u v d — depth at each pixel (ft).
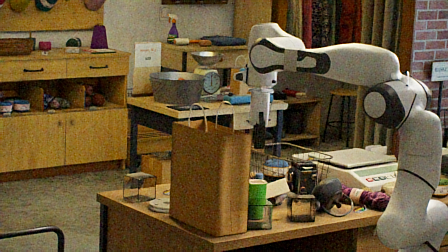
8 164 24.567
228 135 11.064
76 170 25.865
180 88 21.191
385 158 13.332
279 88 30.607
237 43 28.078
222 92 23.050
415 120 9.411
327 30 28.840
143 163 22.127
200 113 20.845
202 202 10.920
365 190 12.405
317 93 31.485
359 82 9.800
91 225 21.690
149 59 22.021
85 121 25.551
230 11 29.140
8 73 24.188
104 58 25.565
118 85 26.347
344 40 29.994
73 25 26.314
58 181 25.077
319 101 30.127
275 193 11.877
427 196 9.452
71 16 26.241
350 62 9.758
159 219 11.305
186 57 27.143
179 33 28.290
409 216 9.383
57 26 26.066
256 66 10.198
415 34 24.240
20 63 24.317
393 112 9.374
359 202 12.154
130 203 11.876
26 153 24.785
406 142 9.455
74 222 21.847
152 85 21.501
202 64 22.231
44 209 22.697
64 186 24.648
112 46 27.169
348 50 9.816
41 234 20.951
